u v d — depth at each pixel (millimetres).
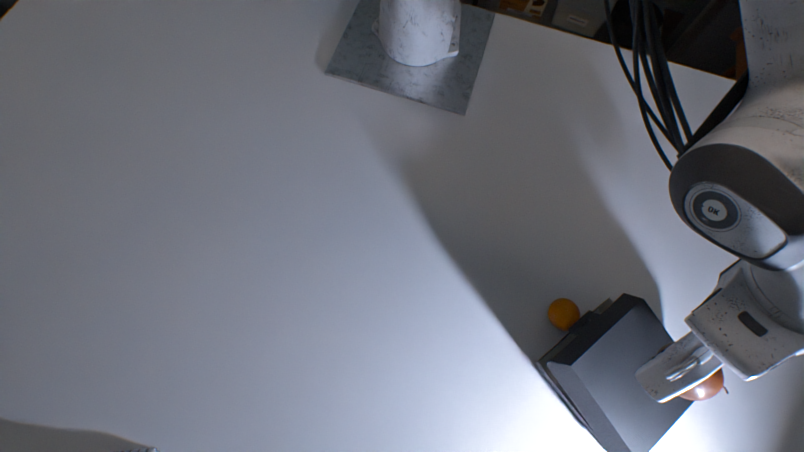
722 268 736
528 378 638
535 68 873
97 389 583
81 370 590
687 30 1556
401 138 780
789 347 325
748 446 628
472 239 716
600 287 703
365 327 645
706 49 1928
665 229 755
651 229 753
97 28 816
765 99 346
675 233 754
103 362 596
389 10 774
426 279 682
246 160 736
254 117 770
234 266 664
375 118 792
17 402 569
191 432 573
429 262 694
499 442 601
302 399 600
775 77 351
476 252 708
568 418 621
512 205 747
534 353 652
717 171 307
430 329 653
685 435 626
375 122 789
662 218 763
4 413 563
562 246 725
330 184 732
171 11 848
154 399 584
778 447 631
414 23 756
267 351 620
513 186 762
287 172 734
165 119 753
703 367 373
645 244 740
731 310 345
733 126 324
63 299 623
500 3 1874
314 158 749
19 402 569
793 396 662
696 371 374
